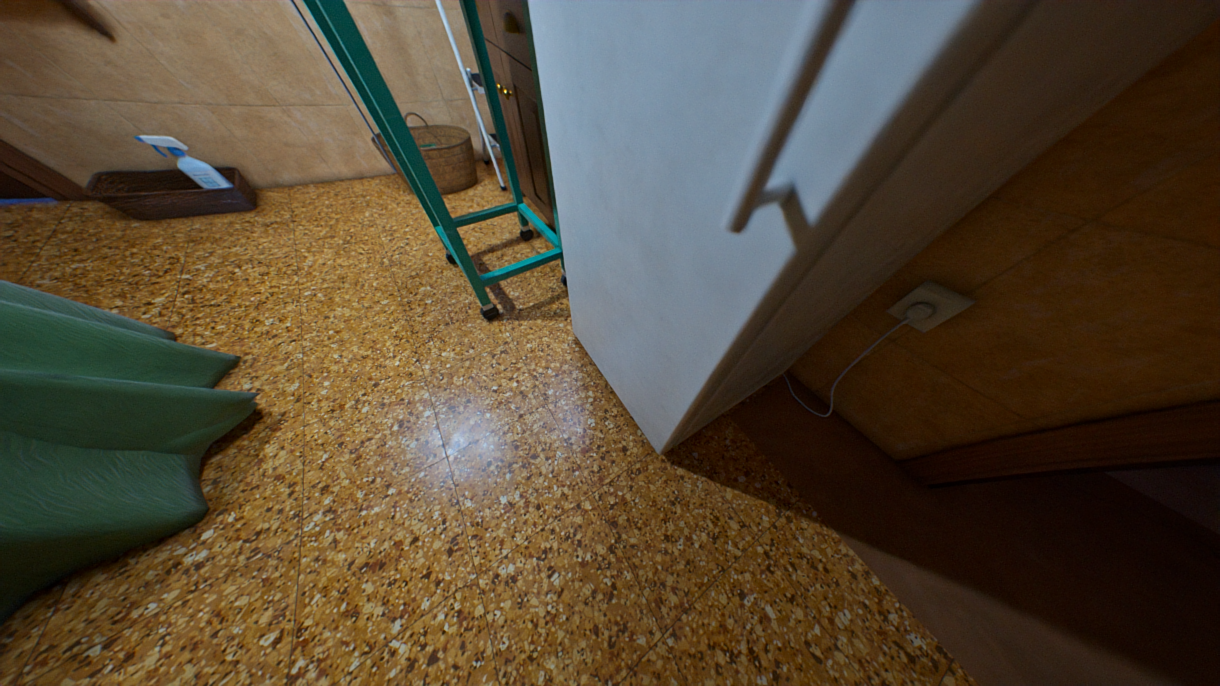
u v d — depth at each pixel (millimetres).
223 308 1193
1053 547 819
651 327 551
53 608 713
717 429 954
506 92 1157
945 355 716
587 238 632
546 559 738
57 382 645
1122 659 717
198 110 1480
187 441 808
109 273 1273
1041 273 572
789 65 167
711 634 673
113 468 719
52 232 1392
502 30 1025
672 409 628
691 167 319
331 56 1530
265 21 1410
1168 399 548
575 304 931
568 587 708
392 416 948
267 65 1474
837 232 283
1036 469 683
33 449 651
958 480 802
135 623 692
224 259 1356
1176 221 484
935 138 231
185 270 1304
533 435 922
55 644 684
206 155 1567
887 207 292
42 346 773
